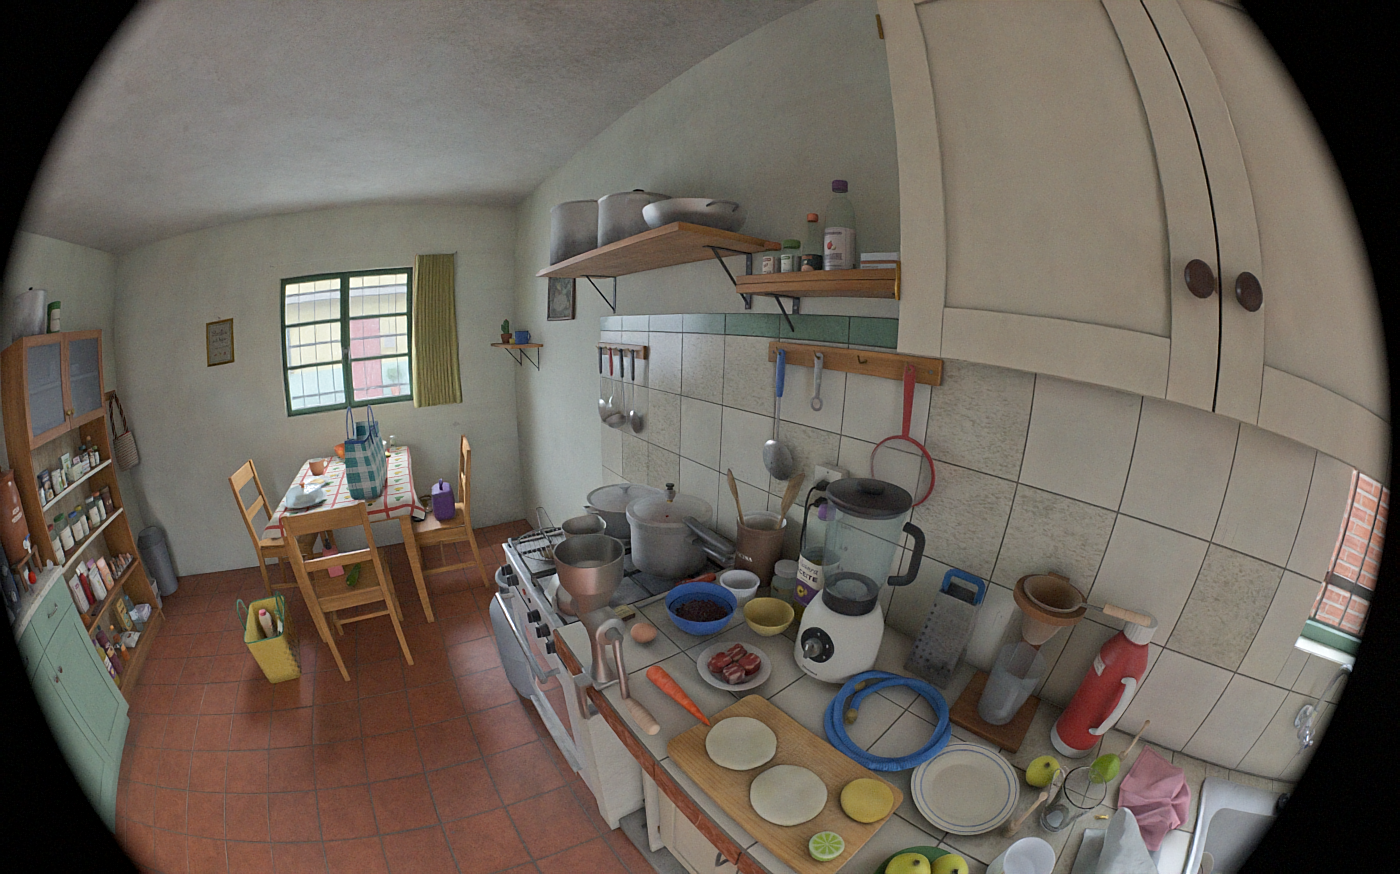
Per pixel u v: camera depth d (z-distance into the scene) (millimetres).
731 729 584
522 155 1839
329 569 1517
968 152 367
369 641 1718
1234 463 271
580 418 2116
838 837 364
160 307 1254
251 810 532
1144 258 236
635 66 1106
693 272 1275
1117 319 278
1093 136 237
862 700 652
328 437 2326
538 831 968
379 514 1698
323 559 1347
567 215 1323
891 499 645
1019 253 354
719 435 1265
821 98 795
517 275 2832
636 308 1566
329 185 1611
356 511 1408
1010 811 336
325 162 1327
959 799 399
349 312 2276
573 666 769
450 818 929
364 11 505
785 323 1011
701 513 1135
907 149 423
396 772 1044
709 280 1222
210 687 942
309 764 897
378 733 1195
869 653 682
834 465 951
